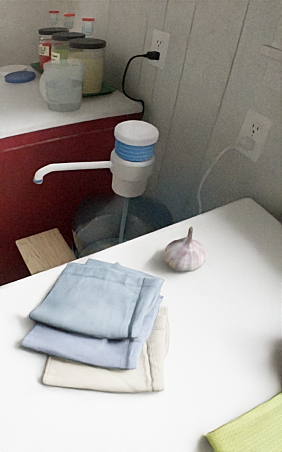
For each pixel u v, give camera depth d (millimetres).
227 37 540
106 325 313
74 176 881
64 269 399
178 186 897
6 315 341
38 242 806
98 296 355
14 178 774
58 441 238
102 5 843
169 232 468
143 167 618
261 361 320
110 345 308
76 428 252
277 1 409
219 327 355
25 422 249
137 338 312
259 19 457
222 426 247
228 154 683
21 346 315
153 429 257
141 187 678
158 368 294
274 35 440
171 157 874
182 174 860
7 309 348
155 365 297
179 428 258
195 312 369
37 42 1114
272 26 444
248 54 520
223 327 355
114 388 279
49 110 747
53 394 278
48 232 836
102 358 294
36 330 324
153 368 295
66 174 859
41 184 838
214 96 646
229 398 285
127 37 815
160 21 675
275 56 448
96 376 287
